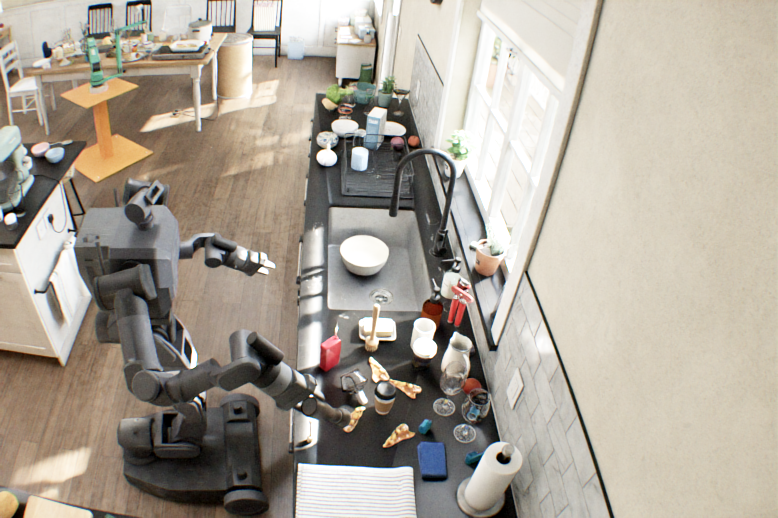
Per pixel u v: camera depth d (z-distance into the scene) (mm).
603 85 1045
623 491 872
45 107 4512
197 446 2063
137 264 1362
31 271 2234
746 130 613
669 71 799
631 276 942
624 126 968
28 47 6208
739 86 619
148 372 1174
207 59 4460
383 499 1368
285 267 3502
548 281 1332
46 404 2370
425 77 3016
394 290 2455
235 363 1161
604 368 1017
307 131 5081
